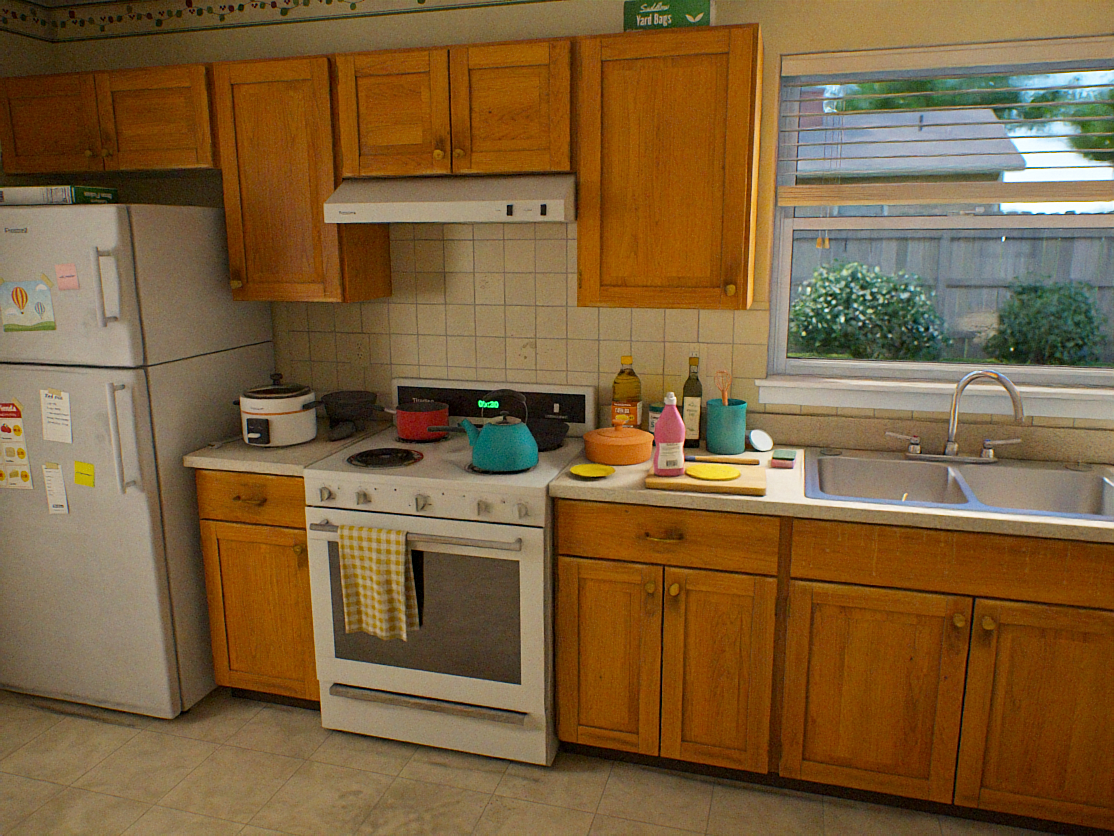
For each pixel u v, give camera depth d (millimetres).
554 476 2452
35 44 3184
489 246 2928
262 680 2830
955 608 2155
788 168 2723
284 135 2695
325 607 2625
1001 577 2108
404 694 2614
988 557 2107
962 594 2162
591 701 2501
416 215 2511
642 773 2565
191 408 2798
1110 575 2038
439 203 2484
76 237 2502
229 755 2668
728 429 2633
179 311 2719
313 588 2623
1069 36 2349
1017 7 2367
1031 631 2120
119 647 2786
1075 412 2521
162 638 2730
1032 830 2310
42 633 2871
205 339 2846
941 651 2195
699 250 2410
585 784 2516
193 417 2810
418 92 2544
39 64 3205
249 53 3039
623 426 2775
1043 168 2478
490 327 2987
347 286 2762
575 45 2409
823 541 2213
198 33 3079
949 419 2544
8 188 2645
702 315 2773
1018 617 2116
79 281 2532
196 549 2859
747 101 2294
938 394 2617
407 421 2833
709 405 2655
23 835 2319
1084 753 2140
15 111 2965
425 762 2626
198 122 2770
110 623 2776
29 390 2671
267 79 2671
